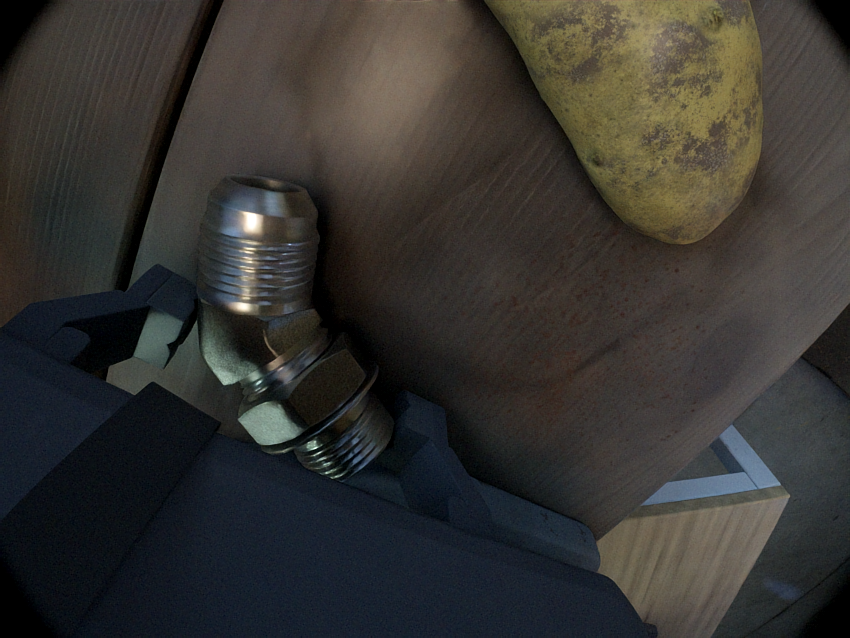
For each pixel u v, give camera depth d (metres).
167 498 0.059
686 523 0.388
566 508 0.164
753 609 1.822
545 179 0.108
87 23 0.089
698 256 0.117
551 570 0.096
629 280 0.120
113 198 0.109
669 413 0.142
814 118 0.098
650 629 0.471
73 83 0.095
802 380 1.186
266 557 0.061
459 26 0.092
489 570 0.085
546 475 0.155
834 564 1.699
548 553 0.151
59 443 0.054
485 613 0.077
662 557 0.412
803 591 1.789
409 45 0.094
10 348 0.058
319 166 0.106
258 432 0.104
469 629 0.072
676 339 0.129
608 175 0.084
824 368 0.973
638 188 0.082
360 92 0.099
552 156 0.105
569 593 0.093
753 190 0.108
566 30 0.067
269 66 0.096
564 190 0.109
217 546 0.058
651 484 0.158
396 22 0.092
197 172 0.107
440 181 0.108
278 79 0.097
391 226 0.113
